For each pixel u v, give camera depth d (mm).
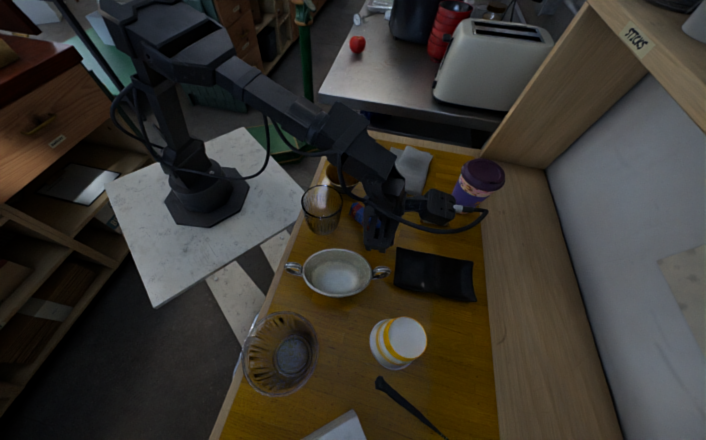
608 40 418
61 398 1078
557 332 433
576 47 435
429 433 354
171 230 600
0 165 808
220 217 613
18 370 1040
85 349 1182
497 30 667
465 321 438
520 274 490
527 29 686
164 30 276
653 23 299
